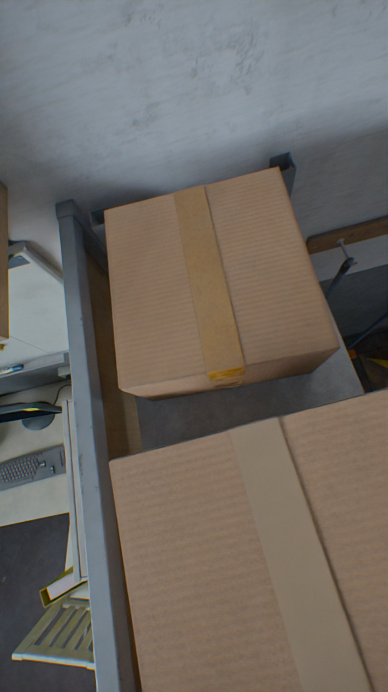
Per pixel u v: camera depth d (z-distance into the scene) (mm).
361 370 2192
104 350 627
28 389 1751
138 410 542
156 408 538
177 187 620
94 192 590
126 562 278
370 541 253
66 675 1918
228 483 284
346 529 259
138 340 410
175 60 417
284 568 256
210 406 524
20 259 701
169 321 411
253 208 445
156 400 531
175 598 263
